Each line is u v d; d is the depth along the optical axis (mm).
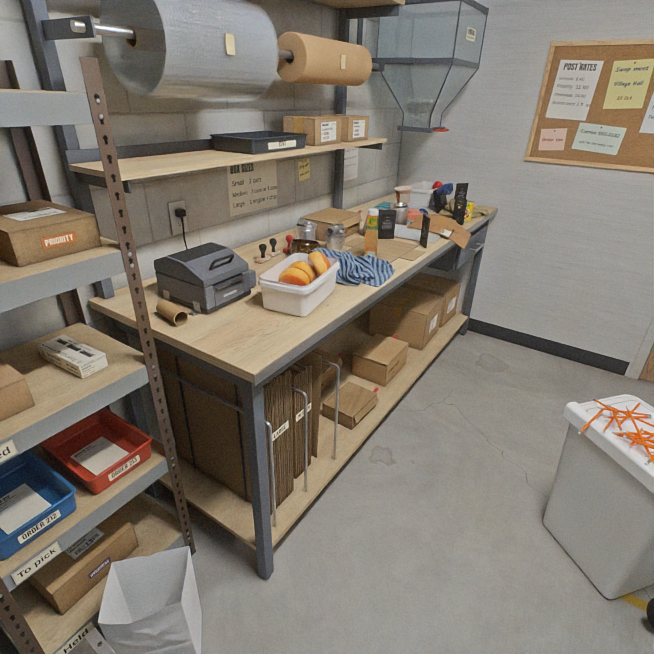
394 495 1820
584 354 2744
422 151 2816
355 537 1643
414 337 2541
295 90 1883
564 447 1527
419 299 2624
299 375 1471
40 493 1180
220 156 1365
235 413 1398
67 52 1128
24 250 878
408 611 1413
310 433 1670
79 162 1169
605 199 2368
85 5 1132
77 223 950
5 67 1017
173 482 1366
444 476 1919
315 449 1764
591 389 2529
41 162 1150
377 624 1375
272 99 1785
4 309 827
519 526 1705
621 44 2078
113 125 1279
